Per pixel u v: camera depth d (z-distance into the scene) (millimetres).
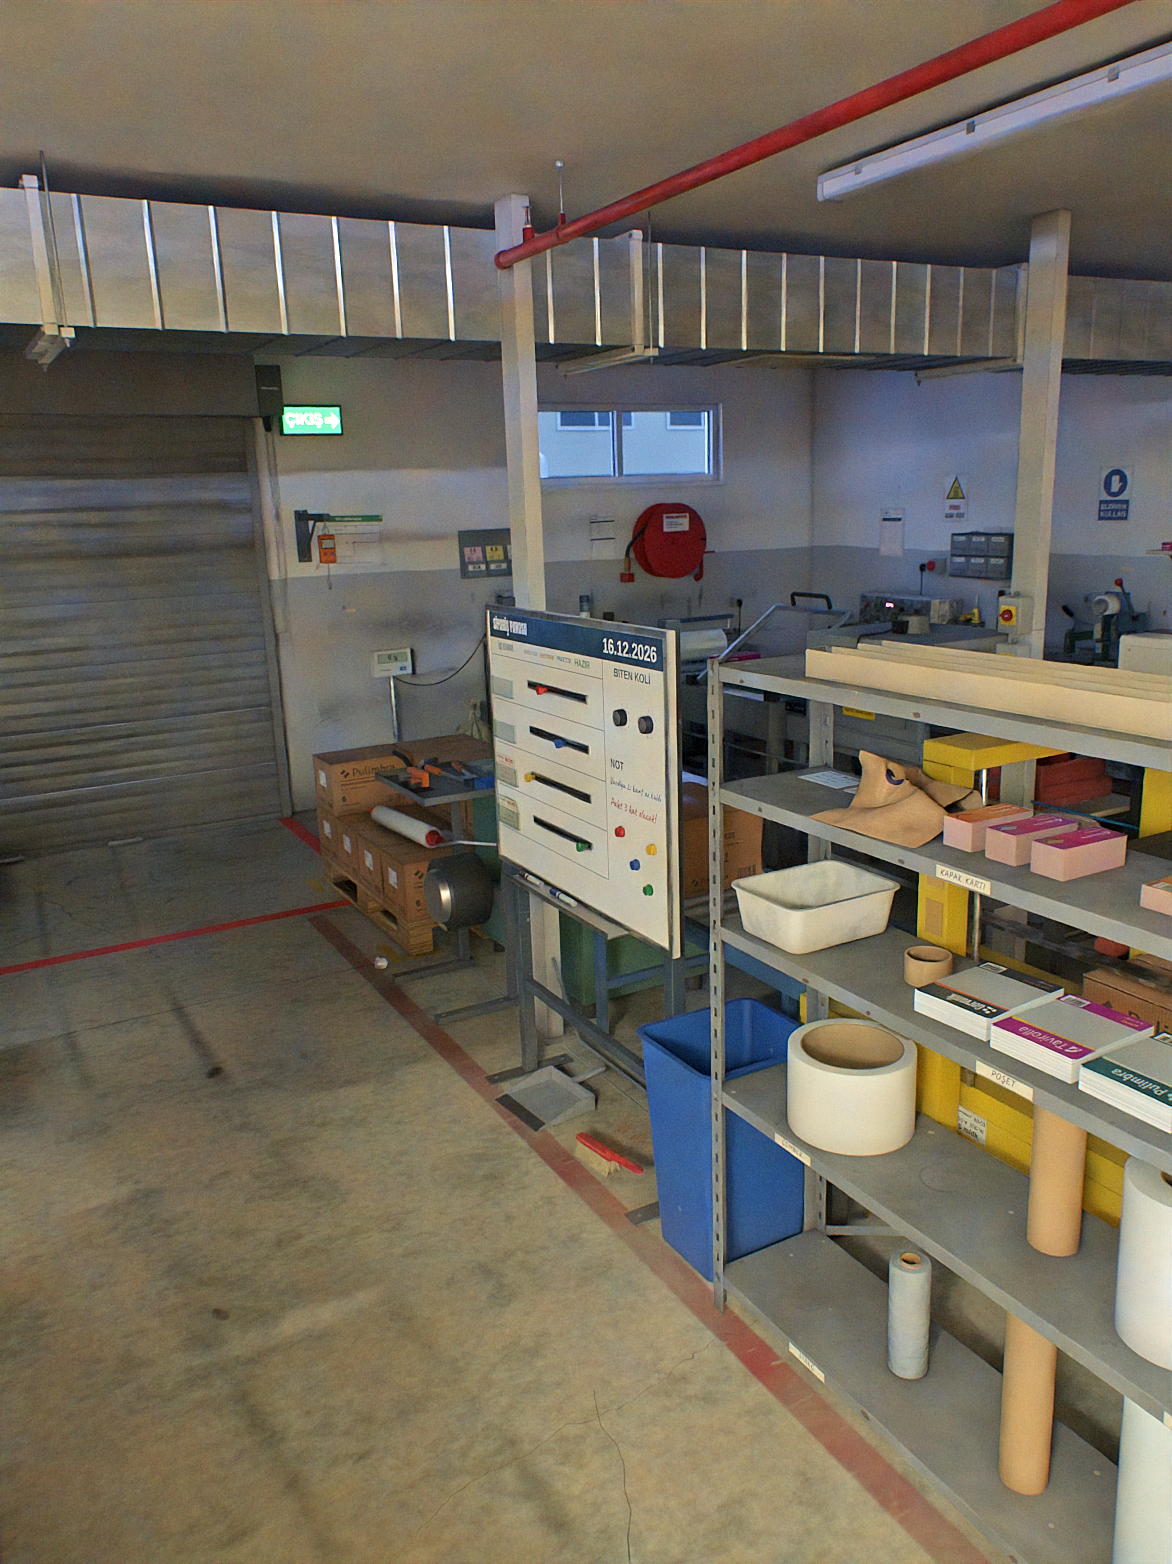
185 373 6199
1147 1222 1713
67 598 6316
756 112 2775
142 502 6414
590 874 3199
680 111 2747
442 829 5270
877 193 3592
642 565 8014
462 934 4692
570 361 4181
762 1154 2764
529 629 3304
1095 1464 2140
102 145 2865
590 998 4157
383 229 3374
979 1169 2243
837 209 3780
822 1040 2479
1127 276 5289
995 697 1792
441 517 7289
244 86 2491
